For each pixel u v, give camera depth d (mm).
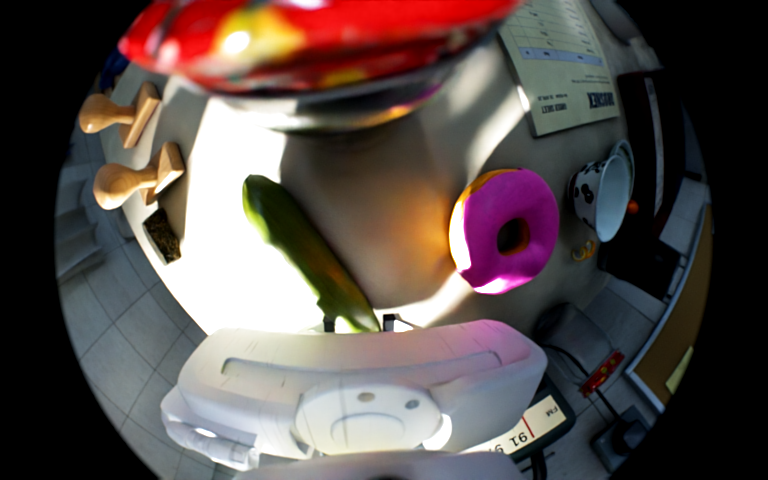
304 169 131
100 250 240
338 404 59
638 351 132
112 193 52
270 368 80
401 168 139
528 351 79
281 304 166
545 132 130
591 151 146
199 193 124
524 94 119
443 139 134
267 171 128
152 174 91
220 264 147
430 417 65
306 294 126
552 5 75
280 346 97
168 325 430
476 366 87
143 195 98
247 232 141
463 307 190
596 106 120
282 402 58
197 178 120
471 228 122
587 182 122
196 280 149
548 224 127
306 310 171
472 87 121
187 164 114
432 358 94
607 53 94
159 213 115
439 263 168
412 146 134
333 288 129
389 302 176
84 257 157
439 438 62
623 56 89
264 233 109
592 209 119
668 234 184
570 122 127
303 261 119
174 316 473
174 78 82
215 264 146
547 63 106
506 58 110
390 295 174
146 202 101
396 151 134
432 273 171
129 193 70
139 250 415
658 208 186
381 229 152
